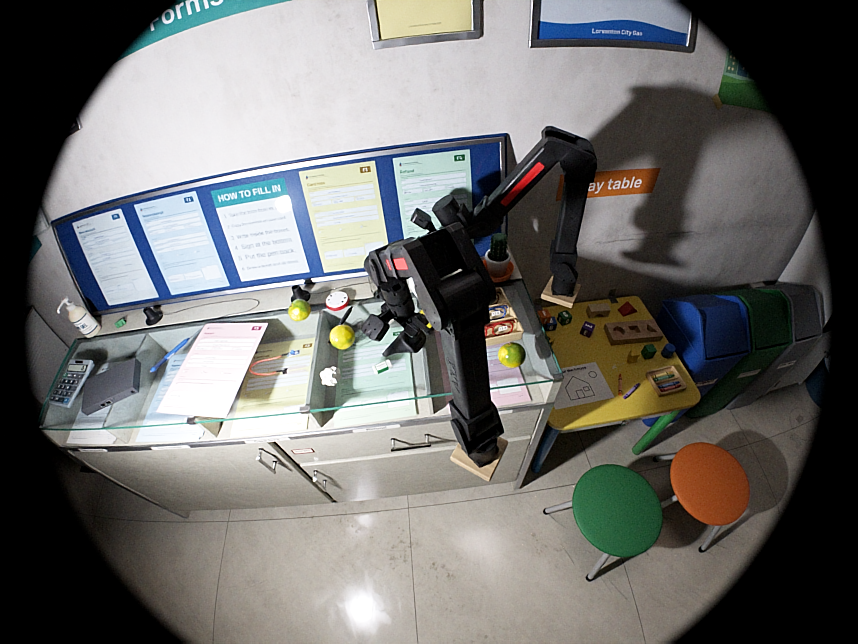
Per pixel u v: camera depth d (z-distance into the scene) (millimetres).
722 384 1312
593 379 1189
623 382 1171
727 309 1145
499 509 1388
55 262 1034
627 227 1191
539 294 1398
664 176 1051
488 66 799
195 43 682
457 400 575
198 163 891
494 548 1293
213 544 1353
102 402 820
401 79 806
